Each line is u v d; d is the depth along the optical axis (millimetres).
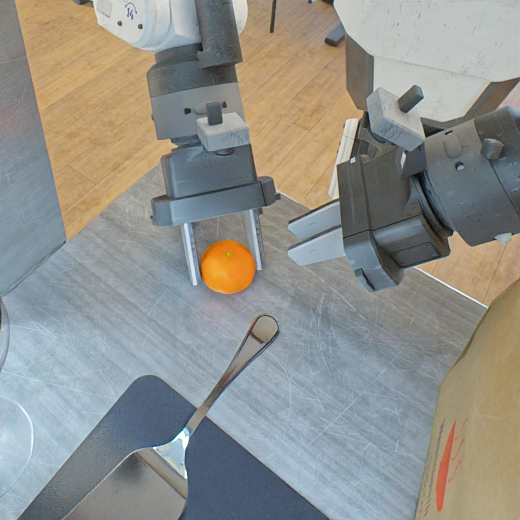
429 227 402
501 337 351
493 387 326
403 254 419
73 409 450
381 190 441
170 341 495
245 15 556
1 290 524
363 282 415
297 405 455
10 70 421
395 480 415
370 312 519
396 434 439
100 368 475
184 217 504
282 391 463
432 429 438
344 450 430
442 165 397
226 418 446
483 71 671
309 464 422
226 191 512
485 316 402
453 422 377
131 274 546
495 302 389
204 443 429
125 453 423
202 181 512
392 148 850
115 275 545
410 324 511
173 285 538
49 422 442
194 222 525
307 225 496
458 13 636
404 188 426
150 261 558
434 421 441
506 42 638
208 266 518
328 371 476
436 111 745
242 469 416
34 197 507
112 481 398
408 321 513
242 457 422
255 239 528
